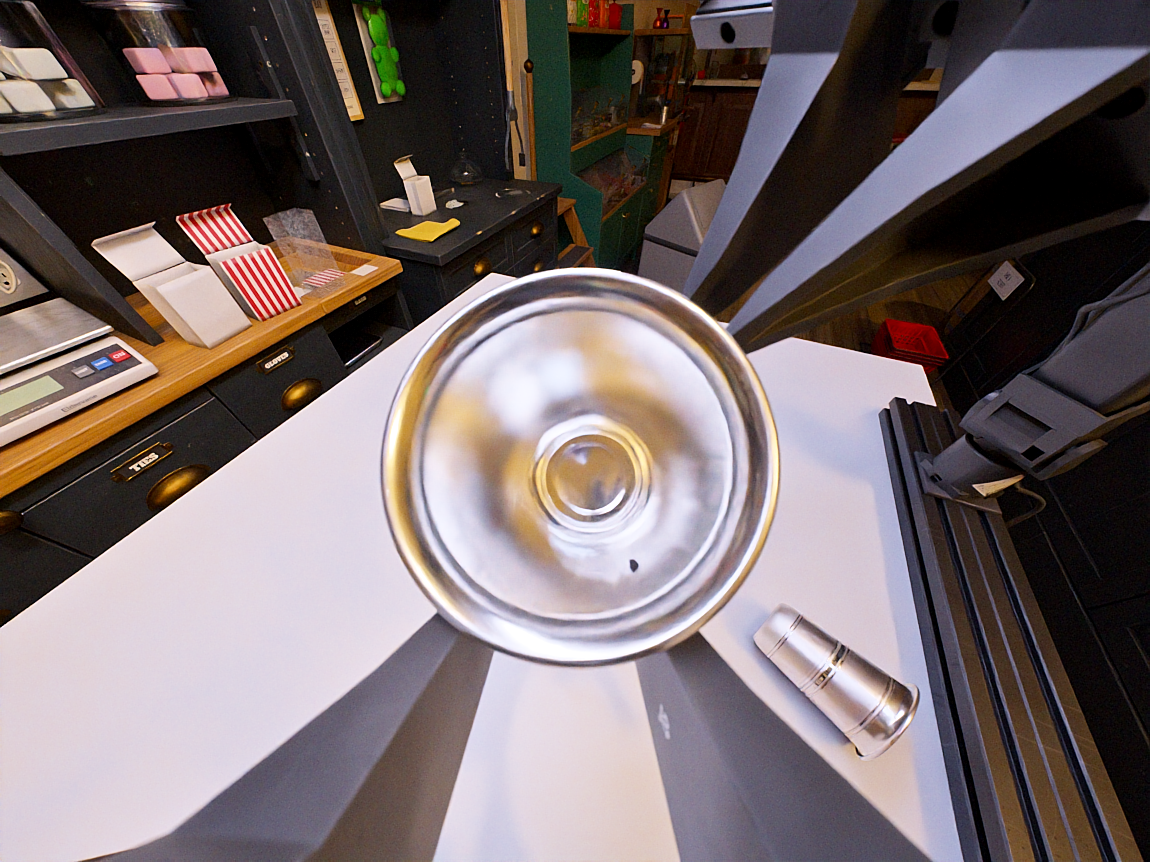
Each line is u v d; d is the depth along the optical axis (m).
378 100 1.151
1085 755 0.265
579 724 0.310
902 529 0.426
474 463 0.098
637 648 0.056
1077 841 0.236
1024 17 0.051
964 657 0.307
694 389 0.075
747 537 0.057
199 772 0.291
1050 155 0.072
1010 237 0.073
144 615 0.372
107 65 0.680
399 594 0.385
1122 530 1.062
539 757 0.295
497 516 0.103
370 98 1.130
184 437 0.633
